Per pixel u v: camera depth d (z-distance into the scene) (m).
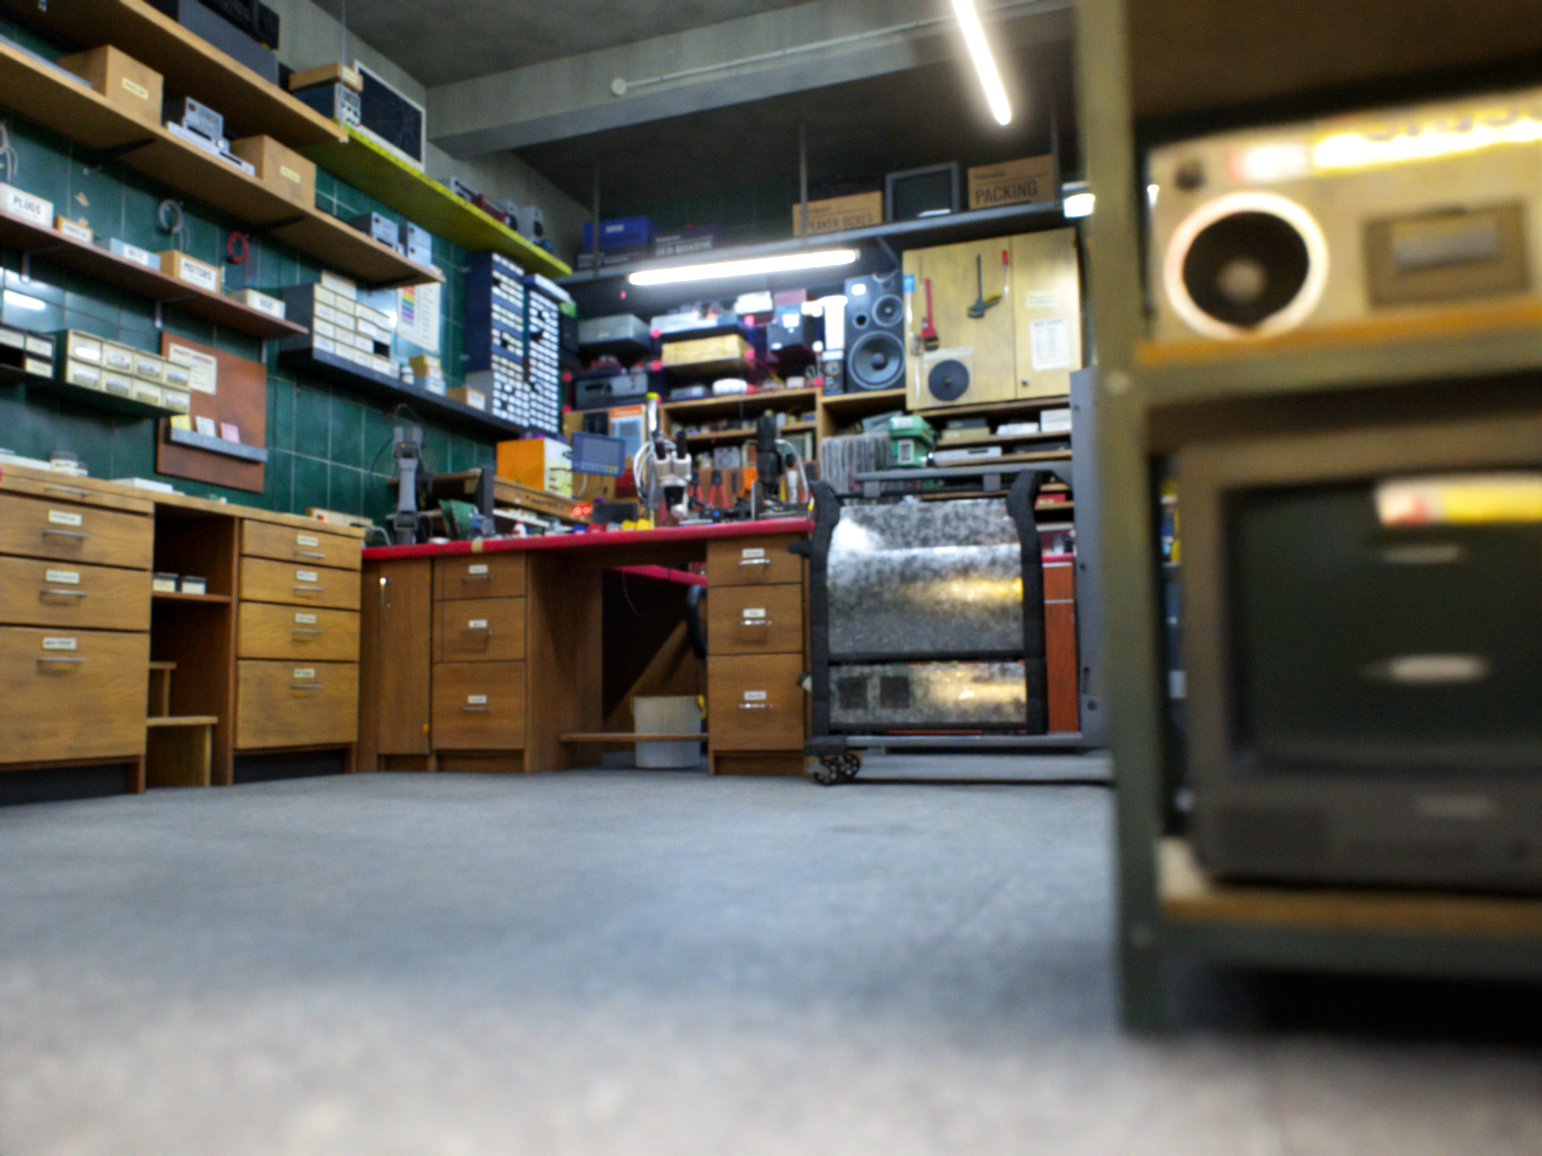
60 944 1.275
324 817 2.637
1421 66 1.235
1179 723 5.038
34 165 3.650
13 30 3.606
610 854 1.950
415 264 4.929
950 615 3.330
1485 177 0.928
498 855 1.957
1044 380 5.600
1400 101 1.249
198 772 3.666
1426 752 0.868
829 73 4.977
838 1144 0.679
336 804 2.966
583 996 1.024
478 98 5.438
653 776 3.853
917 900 1.476
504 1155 0.669
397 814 2.684
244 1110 0.748
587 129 5.438
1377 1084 0.767
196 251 4.227
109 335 3.873
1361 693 0.884
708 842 2.093
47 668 3.097
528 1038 0.899
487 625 4.172
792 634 3.773
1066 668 4.786
